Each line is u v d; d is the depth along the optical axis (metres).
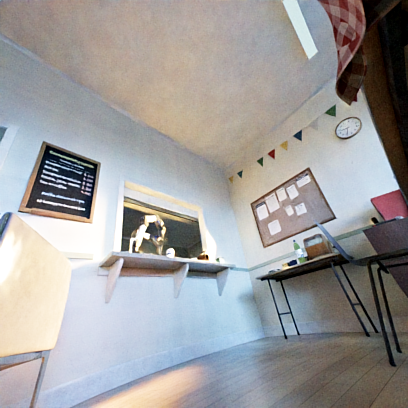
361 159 2.900
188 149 4.212
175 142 3.994
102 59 2.704
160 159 3.463
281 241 3.477
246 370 1.288
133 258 1.988
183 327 2.397
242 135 4.150
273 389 0.892
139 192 2.970
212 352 2.516
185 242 8.066
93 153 2.573
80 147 2.484
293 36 2.860
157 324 2.198
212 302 2.878
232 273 3.484
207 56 2.853
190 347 2.339
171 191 3.298
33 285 0.960
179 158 3.887
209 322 2.693
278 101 3.638
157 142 3.616
